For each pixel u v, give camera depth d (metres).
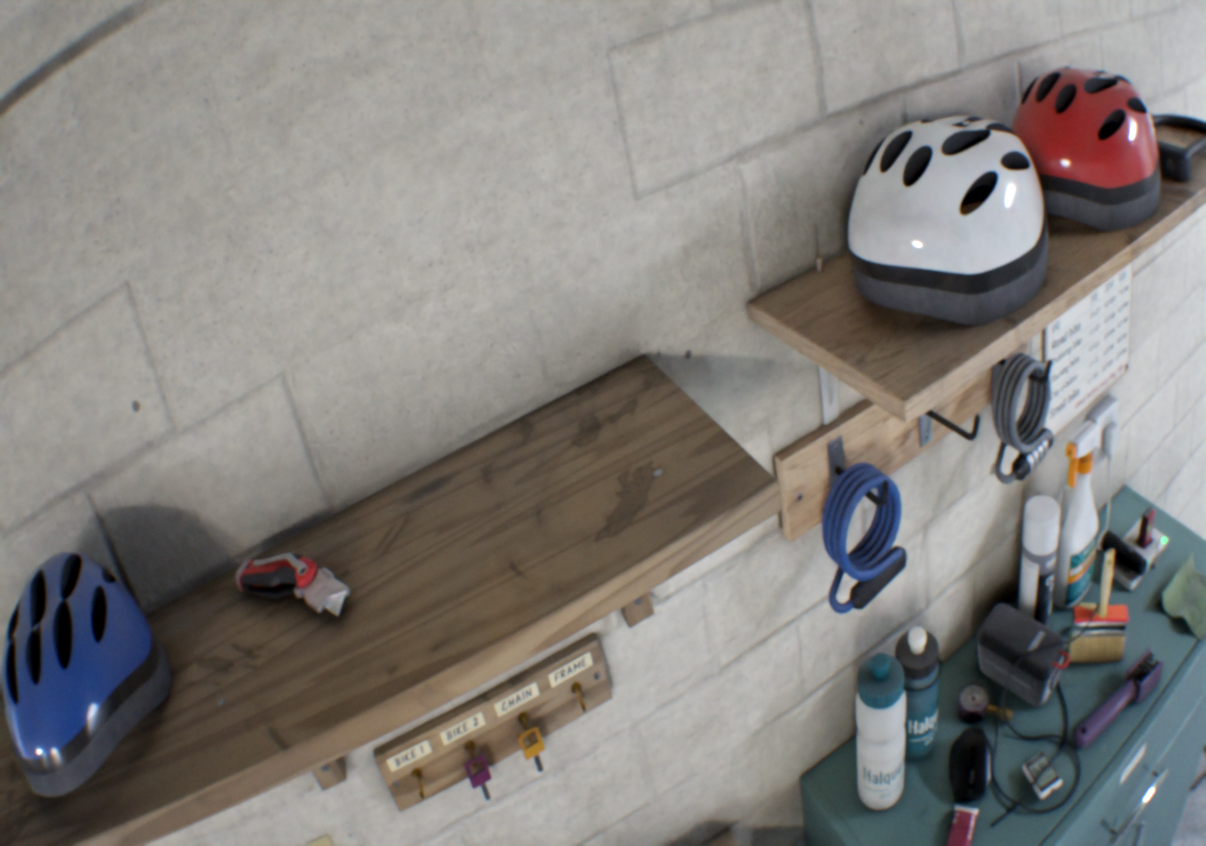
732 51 0.741
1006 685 1.057
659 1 0.700
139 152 0.558
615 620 0.875
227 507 0.673
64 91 0.512
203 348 0.627
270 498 0.688
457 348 0.721
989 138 0.643
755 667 0.983
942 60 0.841
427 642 0.527
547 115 0.693
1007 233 0.622
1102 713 0.921
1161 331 1.219
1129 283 1.115
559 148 0.706
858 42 0.792
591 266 0.749
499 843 0.907
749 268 0.816
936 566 1.079
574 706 0.868
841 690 1.068
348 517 0.701
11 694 0.426
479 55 0.654
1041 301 0.642
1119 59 0.978
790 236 0.825
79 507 0.610
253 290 0.633
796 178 0.808
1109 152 0.685
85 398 0.590
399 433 0.722
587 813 0.946
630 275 0.767
